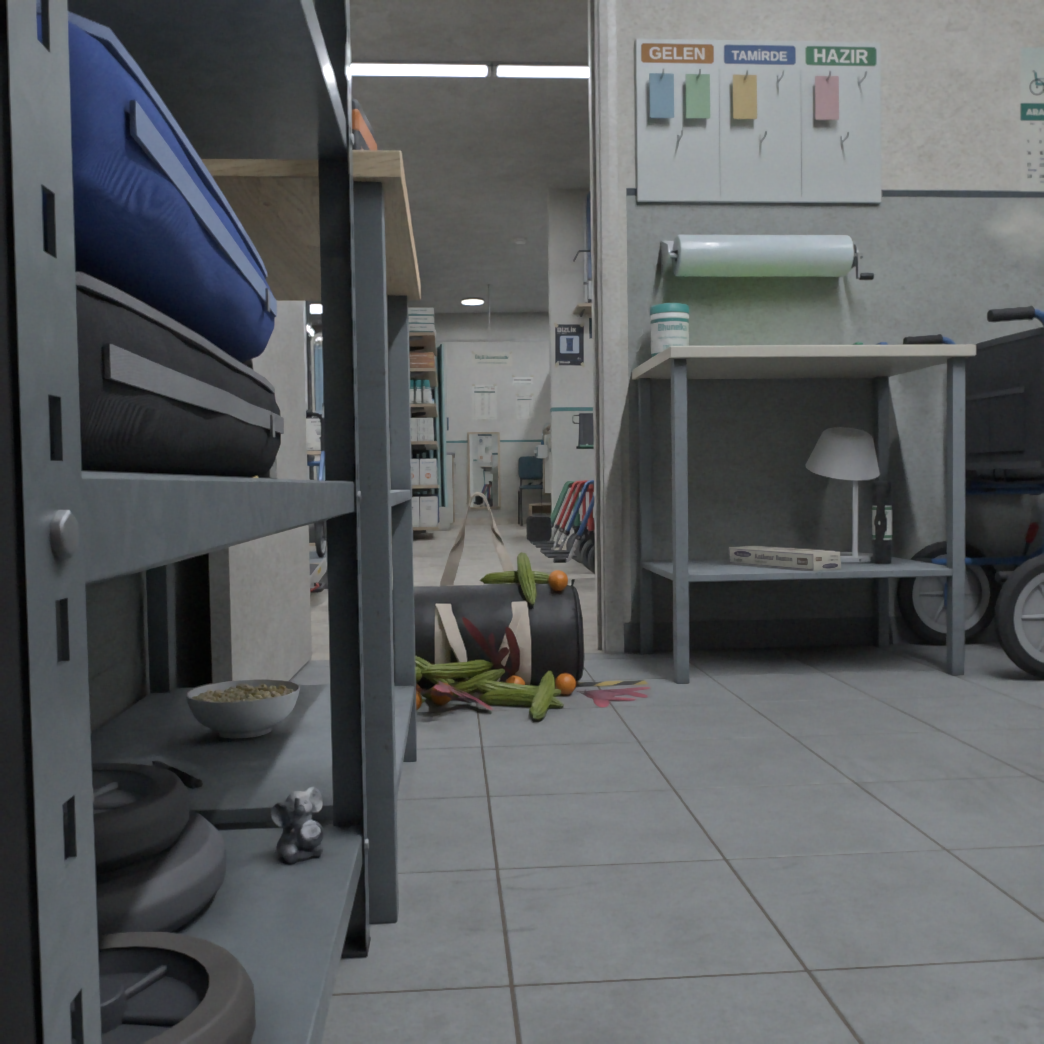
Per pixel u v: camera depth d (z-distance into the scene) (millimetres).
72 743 250
